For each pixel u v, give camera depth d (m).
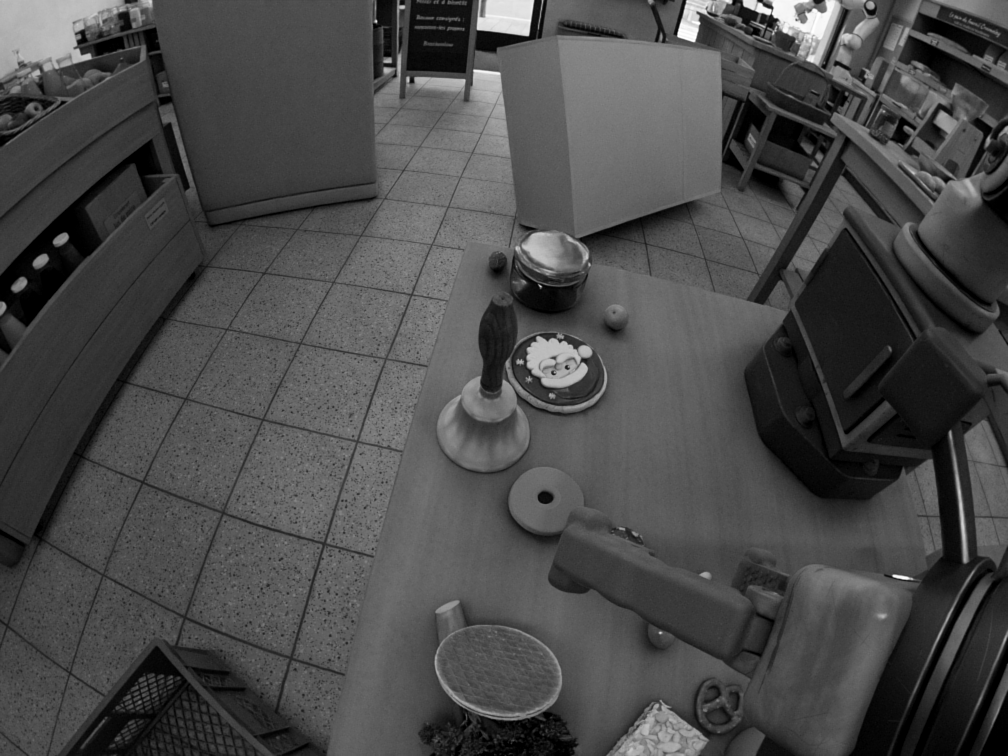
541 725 0.207
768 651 0.089
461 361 0.449
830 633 0.074
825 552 0.346
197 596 0.891
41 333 0.818
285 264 1.641
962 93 0.757
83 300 0.957
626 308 0.522
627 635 0.301
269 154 1.618
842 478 0.351
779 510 0.373
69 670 0.677
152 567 0.908
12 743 0.489
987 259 0.209
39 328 0.809
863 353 0.318
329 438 1.215
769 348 0.442
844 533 0.359
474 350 0.459
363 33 1.360
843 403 0.339
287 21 1.228
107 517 0.958
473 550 0.336
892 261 0.287
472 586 0.319
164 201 1.211
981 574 0.063
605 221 1.734
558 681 0.234
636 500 0.373
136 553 0.919
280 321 1.459
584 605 0.315
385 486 1.148
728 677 0.278
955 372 0.073
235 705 0.658
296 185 1.773
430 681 0.271
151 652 0.611
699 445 0.413
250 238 1.732
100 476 1.025
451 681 0.223
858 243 0.332
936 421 0.079
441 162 2.231
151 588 0.874
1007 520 1.154
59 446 0.917
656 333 0.501
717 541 0.353
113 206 1.088
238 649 0.835
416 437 0.393
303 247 1.711
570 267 0.466
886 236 0.314
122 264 1.091
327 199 1.879
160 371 1.280
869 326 0.312
